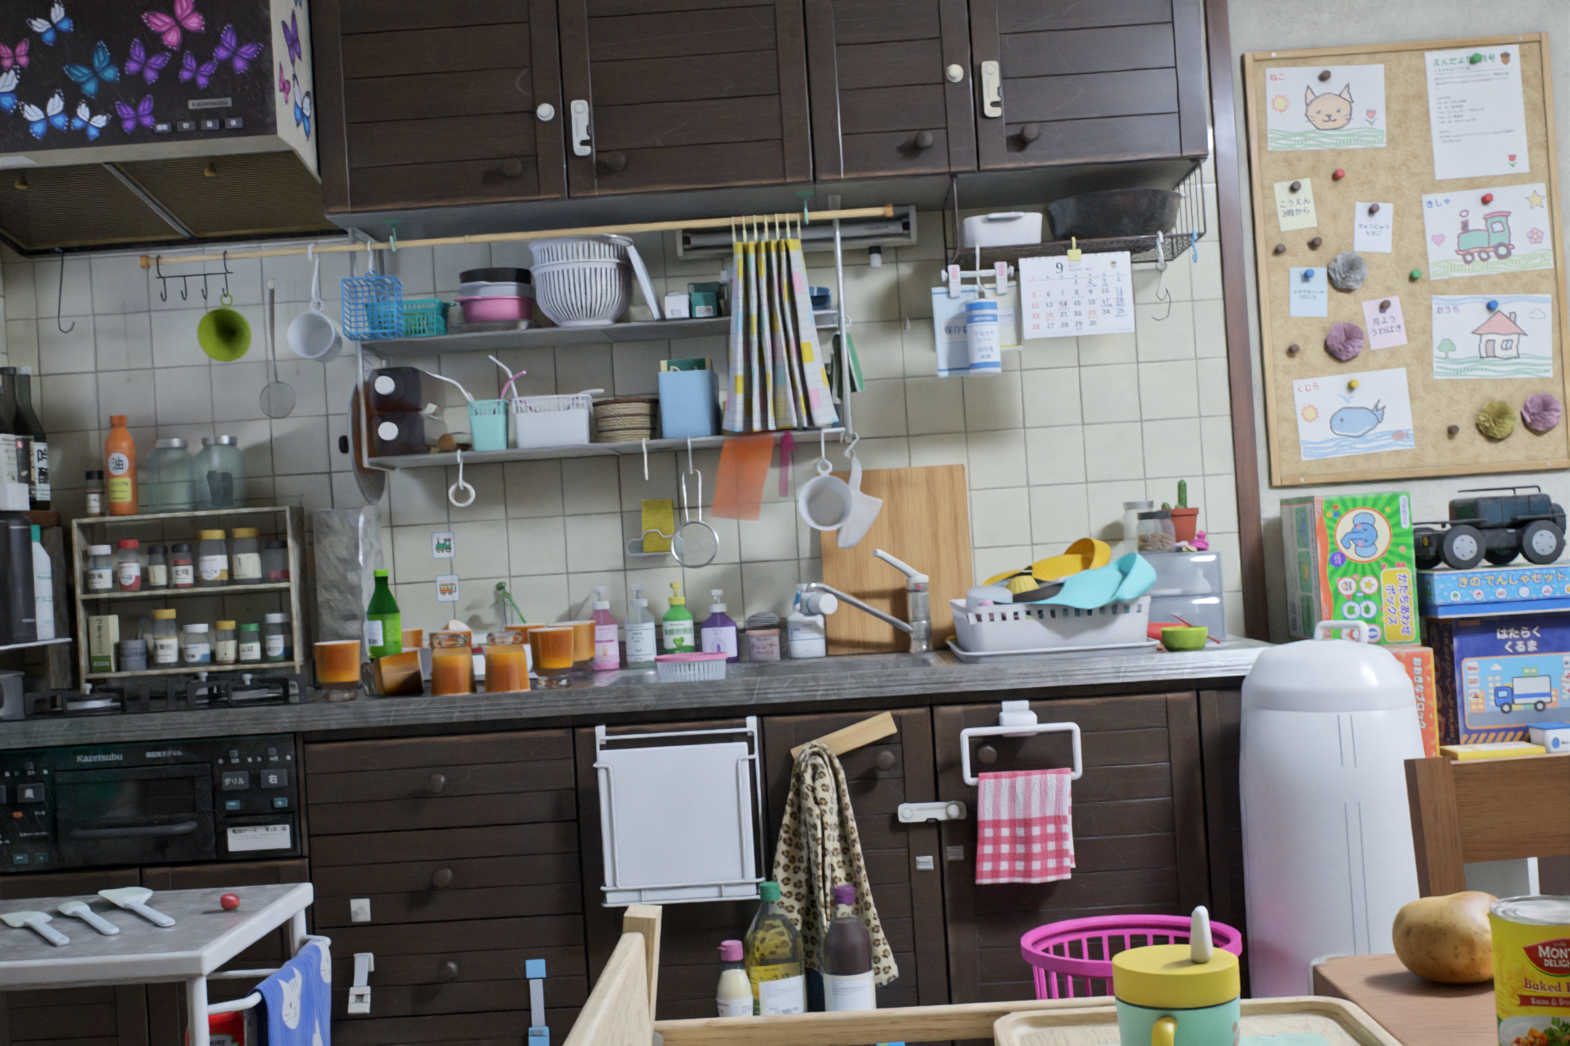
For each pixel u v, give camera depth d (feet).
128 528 12.119
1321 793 8.985
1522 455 11.839
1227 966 3.479
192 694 10.600
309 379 12.100
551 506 12.045
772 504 12.006
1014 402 11.972
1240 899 10.032
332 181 10.888
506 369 11.455
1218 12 11.933
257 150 10.493
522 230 11.779
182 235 11.938
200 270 12.130
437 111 10.890
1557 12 11.912
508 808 10.134
